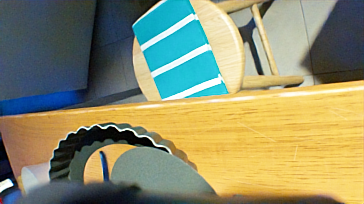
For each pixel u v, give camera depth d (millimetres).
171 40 556
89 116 294
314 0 742
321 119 149
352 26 689
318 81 796
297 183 166
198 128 206
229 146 193
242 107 180
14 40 1048
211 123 198
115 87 1397
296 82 776
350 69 723
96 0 1253
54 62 1250
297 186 166
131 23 1227
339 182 148
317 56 781
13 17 997
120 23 1271
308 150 157
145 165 144
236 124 186
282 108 163
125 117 256
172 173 132
